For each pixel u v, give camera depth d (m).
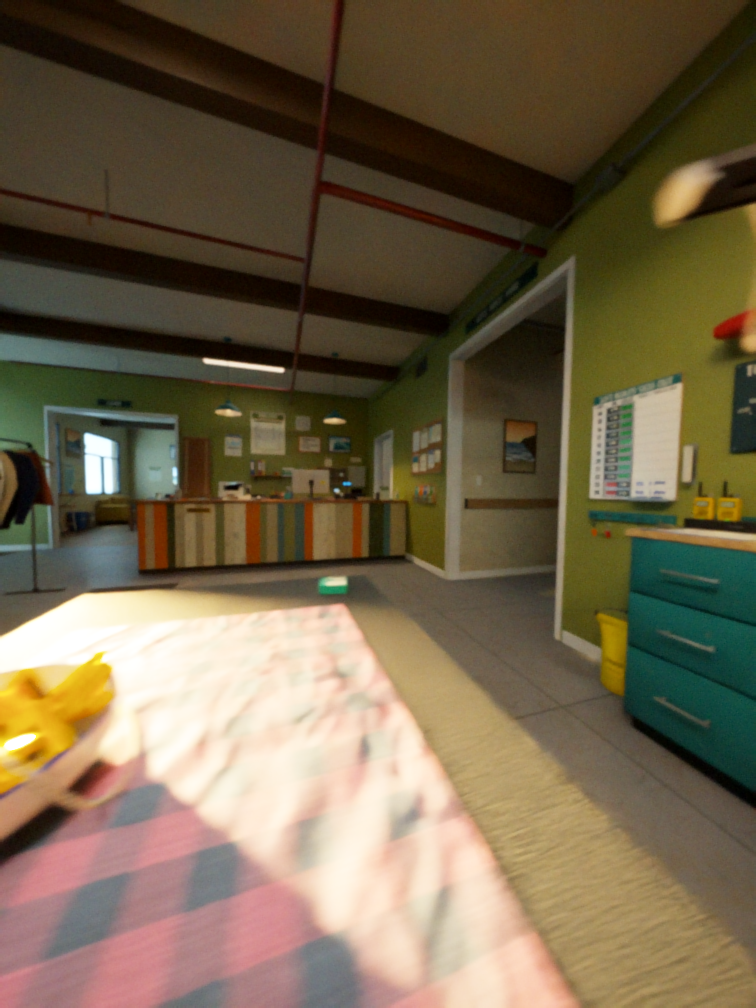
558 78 1.541
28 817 0.211
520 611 2.707
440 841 0.218
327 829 0.225
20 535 5.174
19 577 3.586
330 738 0.308
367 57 1.474
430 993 0.152
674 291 1.546
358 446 6.833
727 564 1.035
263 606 0.660
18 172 2.027
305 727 0.322
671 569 1.183
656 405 1.608
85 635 0.519
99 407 5.413
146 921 0.176
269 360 4.523
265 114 1.523
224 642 0.500
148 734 0.311
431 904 0.185
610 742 1.289
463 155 1.817
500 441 3.783
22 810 0.206
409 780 0.264
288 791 0.253
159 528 3.810
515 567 3.941
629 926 0.177
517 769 0.277
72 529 7.623
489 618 2.550
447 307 3.459
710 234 1.416
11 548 5.137
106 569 3.981
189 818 0.232
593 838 0.222
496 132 1.775
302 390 6.366
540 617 2.581
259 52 1.460
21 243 2.452
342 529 4.500
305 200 2.202
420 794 0.252
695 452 1.467
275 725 0.325
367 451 6.899
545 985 0.155
